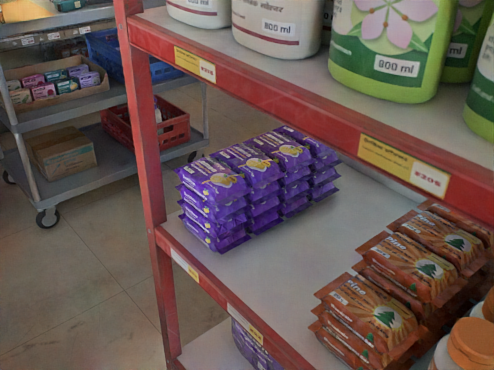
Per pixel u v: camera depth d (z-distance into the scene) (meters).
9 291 1.780
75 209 2.199
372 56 0.373
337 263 0.713
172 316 0.914
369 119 0.359
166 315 0.901
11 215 2.155
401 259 0.551
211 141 2.750
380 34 0.361
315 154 0.778
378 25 0.359
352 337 0.535
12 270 1.870
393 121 0.358
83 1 1.843
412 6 0.339
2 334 1.620
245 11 0.466
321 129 0.392
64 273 1.861
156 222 0.775
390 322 0.512
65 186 2.090
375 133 0.350
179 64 0.527
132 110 0.668
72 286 1.806
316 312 0.578
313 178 0.805
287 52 0.453
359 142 0.365
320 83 0.417
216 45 0.497
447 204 0.324
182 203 0.755
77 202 2.244
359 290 0.550
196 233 0.743
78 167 2.174
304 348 0.588
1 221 2.118
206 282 0.691
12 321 1.665
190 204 0.719
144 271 1.878
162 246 0.775
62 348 1.578
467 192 0.309
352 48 0.385
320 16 0.448
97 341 1.603
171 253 0.756
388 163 0.351
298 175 0.767
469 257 0.567
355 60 0.387
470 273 0.554
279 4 0.431
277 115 0.429
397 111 0.373
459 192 0.314
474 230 0.602
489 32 0.314
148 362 1.540
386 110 0.374
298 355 0.579
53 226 2.089
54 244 1.999
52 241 2.014
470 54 0.400
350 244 0.749
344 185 0.885
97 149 2.359
